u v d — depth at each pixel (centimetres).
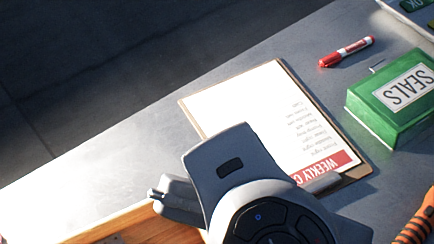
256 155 58.4
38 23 279.7
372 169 128.9
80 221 126.7
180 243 121.2
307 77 145.0
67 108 249.6
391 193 125.7
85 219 126.9
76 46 269.6
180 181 64.4
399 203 124.3
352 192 126.5
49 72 261.8
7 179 231.6
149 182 131.1
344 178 128.0
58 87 256.5
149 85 253.9
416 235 116.0
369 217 122.9
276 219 43.8
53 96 253.8
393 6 156.2
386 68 137.9
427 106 130.9
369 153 131.7
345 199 125.6
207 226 57.5
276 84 143.6
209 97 142.6
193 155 59.6
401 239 115.8
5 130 245.2
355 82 143.2
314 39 151.9
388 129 129.6
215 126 137.7
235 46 263.4
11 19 282.4
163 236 122.3
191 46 265.1
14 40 274.3
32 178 133.6
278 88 142.9
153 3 282.4
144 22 275.5
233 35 267.3
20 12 284.7
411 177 127.6
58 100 252.4
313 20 155.7
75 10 283.1
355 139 134.0
